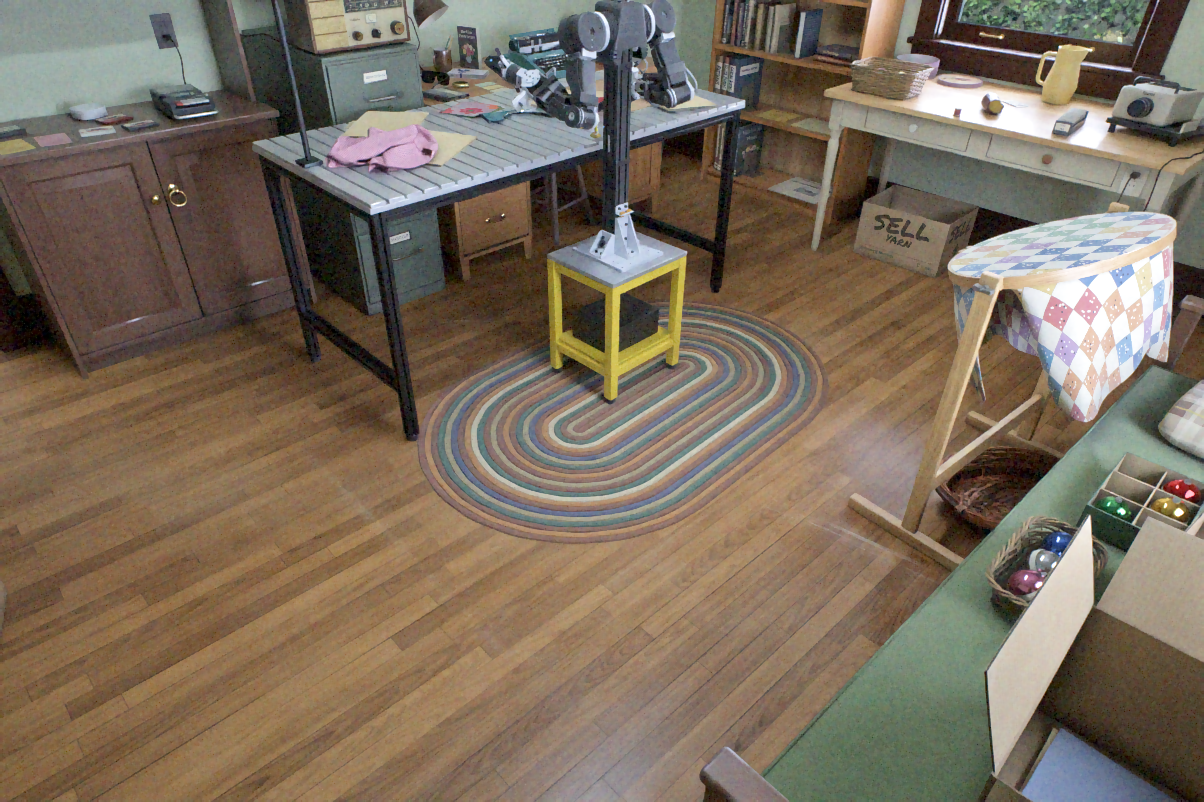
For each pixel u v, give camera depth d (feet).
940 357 10.050
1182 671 3.555
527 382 9.447
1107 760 3.900
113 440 8.477
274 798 5.326
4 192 8.122
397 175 7.529
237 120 9.265
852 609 6.692
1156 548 3.631
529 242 12.207
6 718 5.803
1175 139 9.148
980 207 12.607
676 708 5.902
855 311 11.035
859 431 8.748
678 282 9.007
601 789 5.392
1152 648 3.606
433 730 5.737
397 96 9.631
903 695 4.278
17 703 5.902
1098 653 3.805
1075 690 3.978
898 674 4.385
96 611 6.601
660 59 7.814
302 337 10.288
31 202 8.312
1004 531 5.366
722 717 5.846
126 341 9.563
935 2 11.867
